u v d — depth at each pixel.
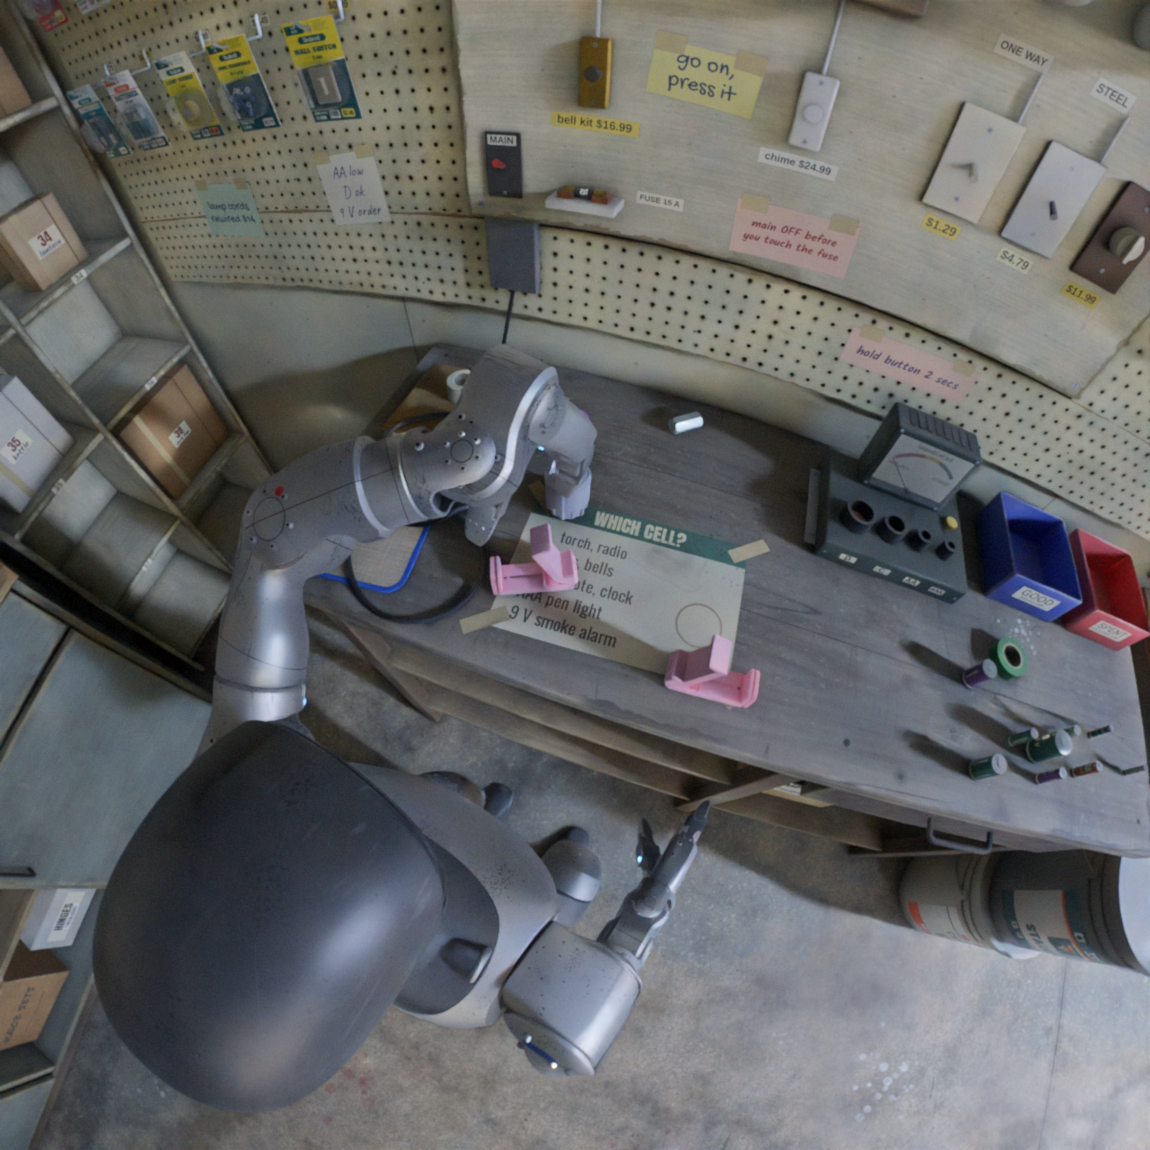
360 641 0.856
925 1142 0.812
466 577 0.635
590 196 0.517
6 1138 0.543
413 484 0.287
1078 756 0.522
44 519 1.026
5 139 0.558
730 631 0.610
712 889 1.217
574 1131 0.890
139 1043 0.087
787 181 0.448
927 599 0.641
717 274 0.598
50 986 0.798
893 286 0.500
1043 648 0.605
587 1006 0.248
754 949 1.133
